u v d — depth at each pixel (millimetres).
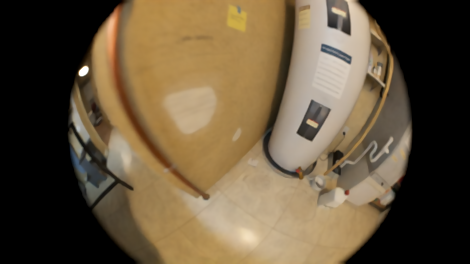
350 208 298
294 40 357
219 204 546
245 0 155
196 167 413
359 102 444
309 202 512
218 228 407
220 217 472
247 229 411
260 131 922
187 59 189
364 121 448
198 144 365
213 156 488
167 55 145
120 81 71
